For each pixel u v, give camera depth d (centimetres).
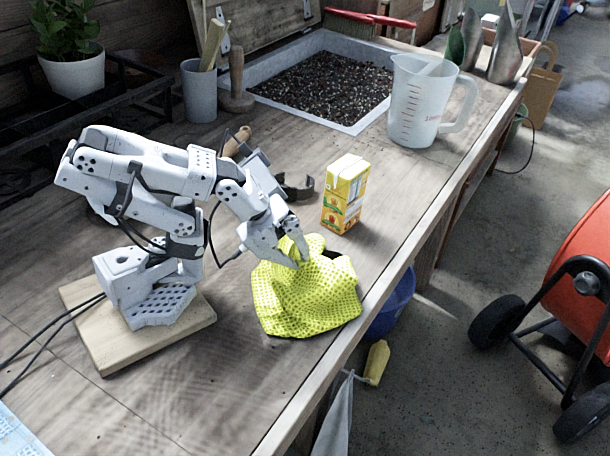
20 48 92.7
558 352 160.6
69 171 45.6
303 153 90.7
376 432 134.4
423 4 173.8
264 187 57.9
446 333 163.1
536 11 401.9
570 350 155.9
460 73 127.5
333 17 147.3
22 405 49.2
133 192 48.9
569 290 127.9
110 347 53.6
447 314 169.6
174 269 57.7
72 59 92.5
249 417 50.4
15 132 79.6
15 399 49.6
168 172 47.6
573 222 217.1
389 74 135.1
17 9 89.2
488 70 124.4
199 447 47.5
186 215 51.6
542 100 274.2
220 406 51.0
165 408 50.3
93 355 52.6
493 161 236.5
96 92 92.3
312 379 54.6
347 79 130.6
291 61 133.7
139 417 49.5
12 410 48.7
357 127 99.7
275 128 97.0
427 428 136.5
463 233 204.6
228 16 111.1
